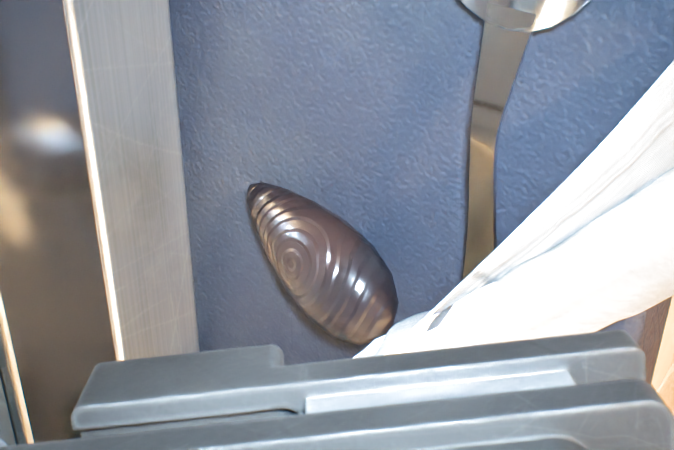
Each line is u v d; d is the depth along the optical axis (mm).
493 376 150
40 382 315
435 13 268
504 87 248
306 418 139
